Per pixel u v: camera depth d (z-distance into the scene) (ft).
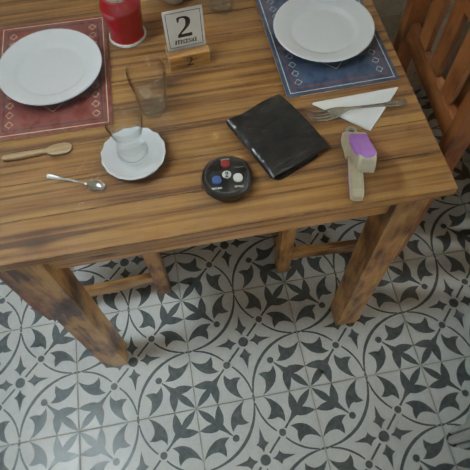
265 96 3.099
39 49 3.268
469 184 5.710
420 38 3.910
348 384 4.721
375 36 3.300
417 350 4.854
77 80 3.141
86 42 3.244
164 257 5.370
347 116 2.998
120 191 2.801
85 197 2.788
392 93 3.073
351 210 2.769
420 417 4.573
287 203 2.742
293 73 3.165
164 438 4.537
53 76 3.162
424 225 5.480
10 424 4.621
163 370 4.818
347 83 3.116
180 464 4.436
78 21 3.427
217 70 3.208
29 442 4.546
